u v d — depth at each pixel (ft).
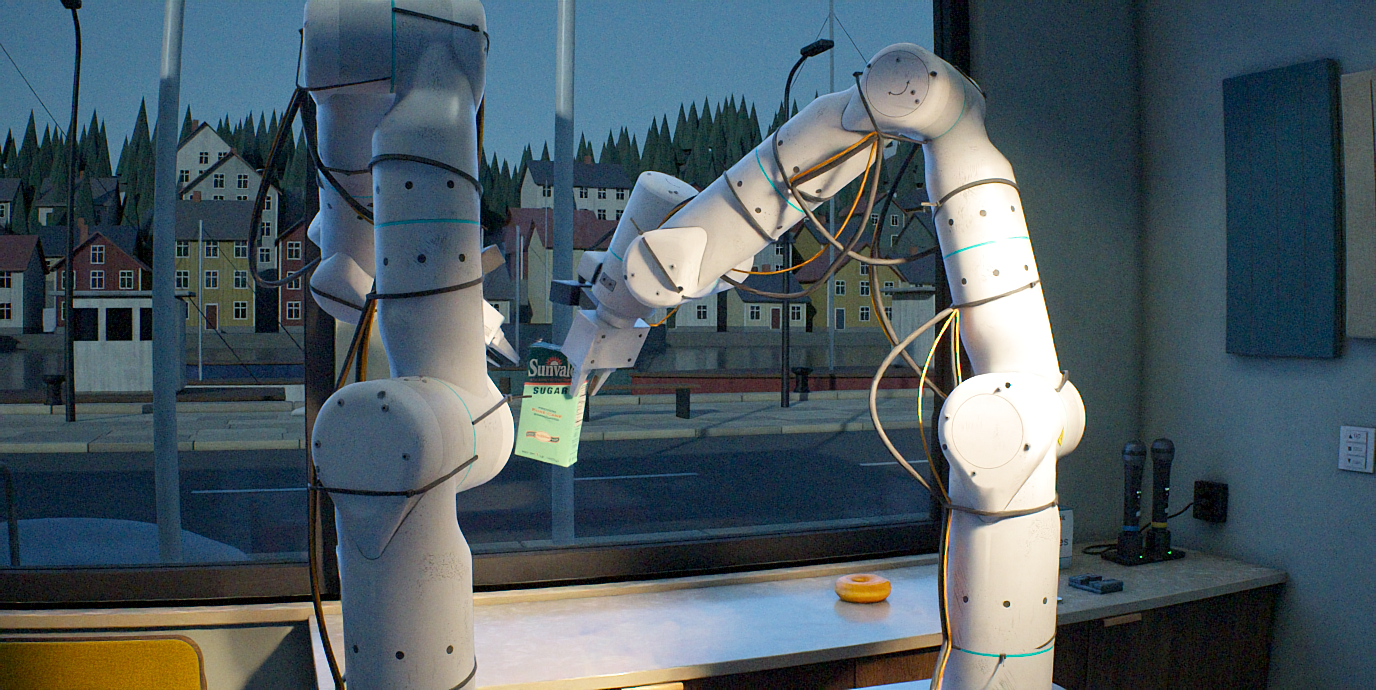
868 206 4.168
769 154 4.301
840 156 4.187
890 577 6.933
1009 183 4.073
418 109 3.378
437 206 3.363
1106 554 7.288
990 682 3.798
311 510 3.149
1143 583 6.595
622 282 5.070
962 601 3.873
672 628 5.772
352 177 3.869
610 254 5.102
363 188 3.921
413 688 3.157
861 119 4.057
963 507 3.849
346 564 3.197
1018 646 3.779
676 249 4.487
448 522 3.210
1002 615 3.781
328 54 3.332
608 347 5.259
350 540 3.172
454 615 3.238
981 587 3.812
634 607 6.196
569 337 5.253
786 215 4.373
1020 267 4.035
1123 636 6.255
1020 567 3.769
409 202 3.346
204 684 5.128
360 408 3.090
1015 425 3.698
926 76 3.905
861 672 5.573
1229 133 7.060
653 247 4.530
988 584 3.797
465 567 3.294
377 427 3.077
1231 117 7.034
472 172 3.472
